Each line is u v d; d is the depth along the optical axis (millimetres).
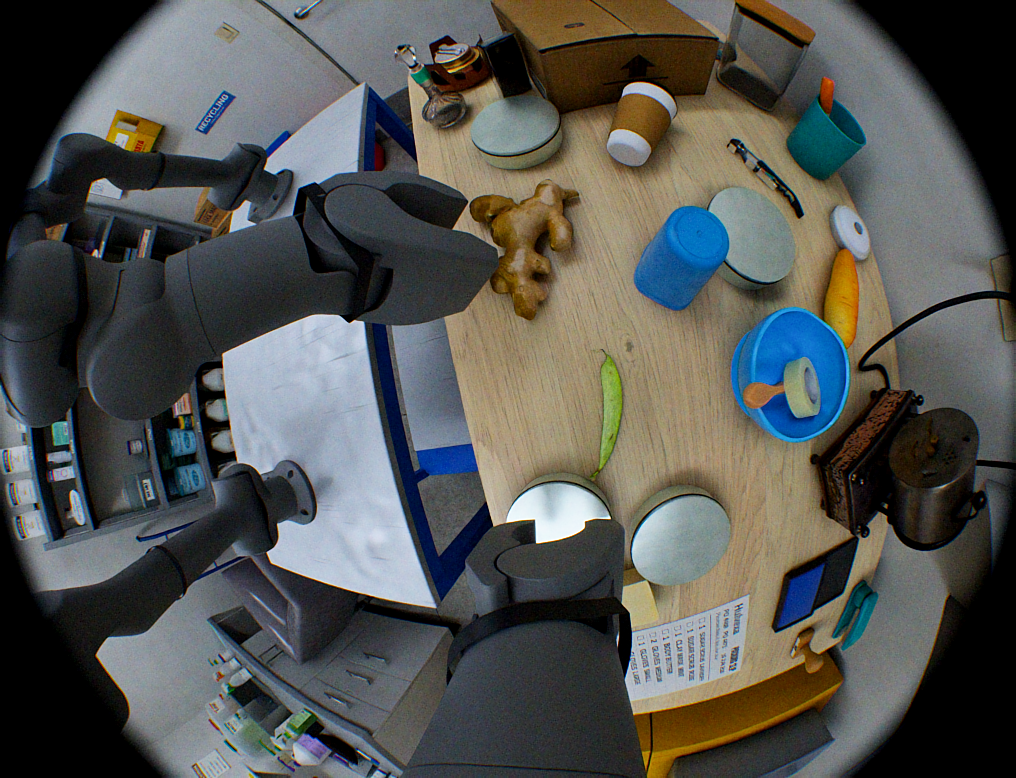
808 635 185
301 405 360
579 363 287
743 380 207
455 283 190
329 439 347
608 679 58
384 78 877
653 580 242
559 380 293
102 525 449
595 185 270
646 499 274
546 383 296
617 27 142
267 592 968
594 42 159
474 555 133
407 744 601
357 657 984
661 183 250
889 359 168
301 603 707
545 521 269
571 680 55
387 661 976
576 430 291
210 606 1021
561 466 296
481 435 317
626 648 91
